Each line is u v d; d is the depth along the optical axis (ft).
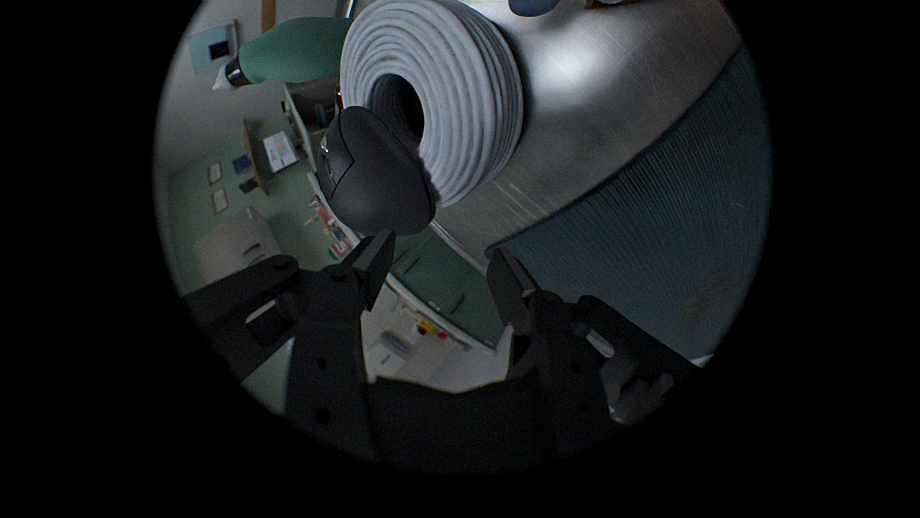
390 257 0.250
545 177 0.429
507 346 2.560
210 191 2.003
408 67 0.304
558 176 0.407
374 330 3.117
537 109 0.364
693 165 0.177
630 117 0.254
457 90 0.255
